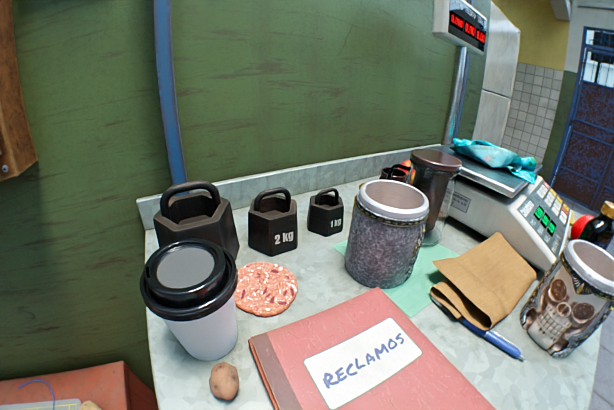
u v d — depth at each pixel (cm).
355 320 23.4
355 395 16.3
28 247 29.3
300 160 51.4
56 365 38.9
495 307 21.6
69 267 34.9
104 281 39.8
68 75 24.9
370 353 19.9
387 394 16.1
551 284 18.2
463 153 43.0
